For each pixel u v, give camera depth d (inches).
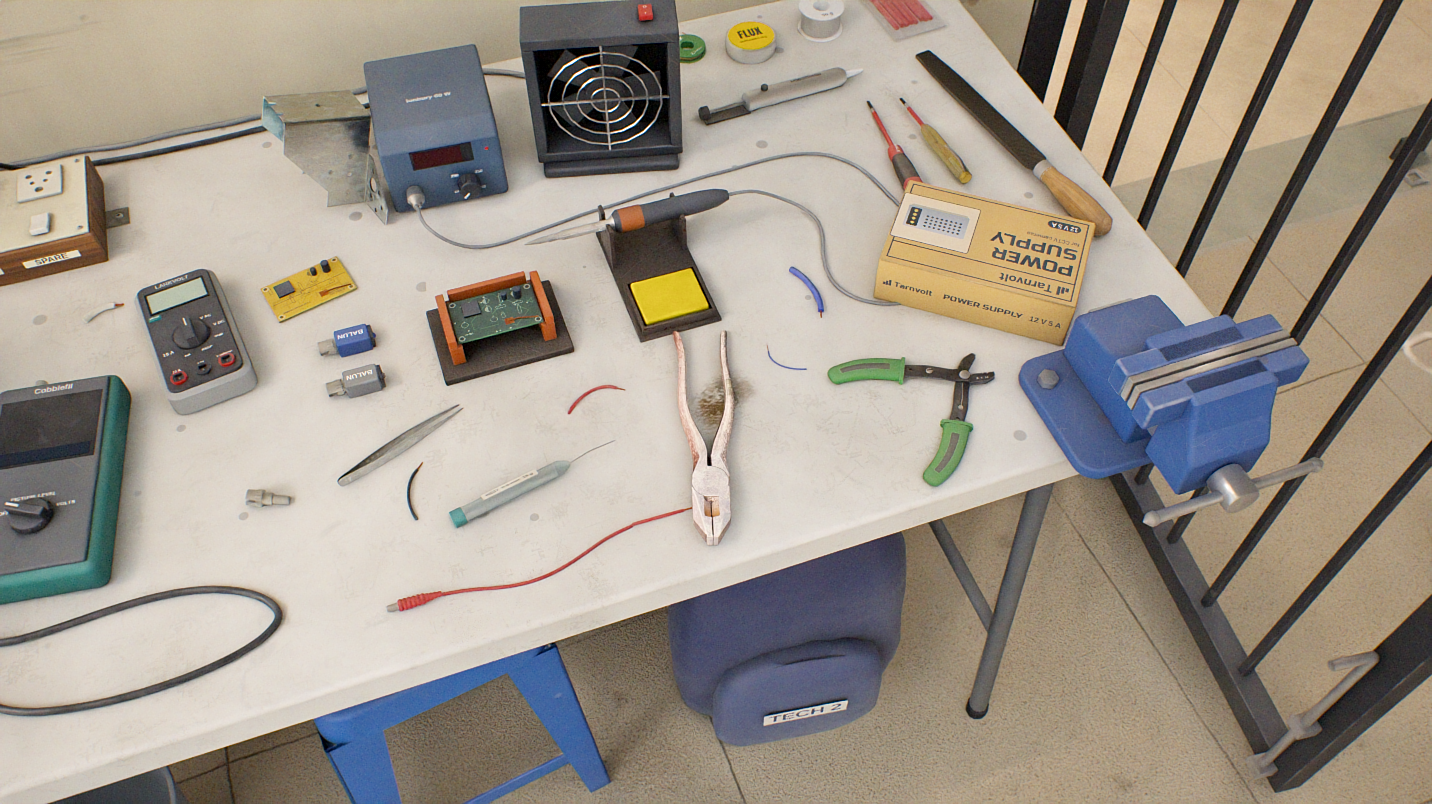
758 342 42.88
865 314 43.65
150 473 39.60
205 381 40.40
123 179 48.24
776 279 44.73
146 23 48.13
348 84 53.45
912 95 51.16
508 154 49.02
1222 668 63.56
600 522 38.36
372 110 45.23
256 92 52.20
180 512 38.67
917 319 43.50
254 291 44.50
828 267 45.09
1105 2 62.30
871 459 39.78
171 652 35.70
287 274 45.02
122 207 47.25
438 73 46.51
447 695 48.55
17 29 46.56
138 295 42.72
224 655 35.64
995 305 42.20
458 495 39.01
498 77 52.04
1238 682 62.63
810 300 44.08
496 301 42.46
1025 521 51.08
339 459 39.90
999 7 63.22
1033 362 41.55
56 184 45.50
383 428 40.66
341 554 37.70
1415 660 48.42
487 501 38.31
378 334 43.20
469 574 37.24
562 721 55.04
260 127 49.78
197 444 40.30
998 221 43.46
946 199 44.17
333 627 36.17
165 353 41.09
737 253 45.55
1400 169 44.82
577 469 39.60
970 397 41.33
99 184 47.31
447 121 44.82
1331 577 54.07
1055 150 48.99
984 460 39.73
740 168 48.36
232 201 47.43
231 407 41.24
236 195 47.64
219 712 34.56
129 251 45.79
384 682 35.72
